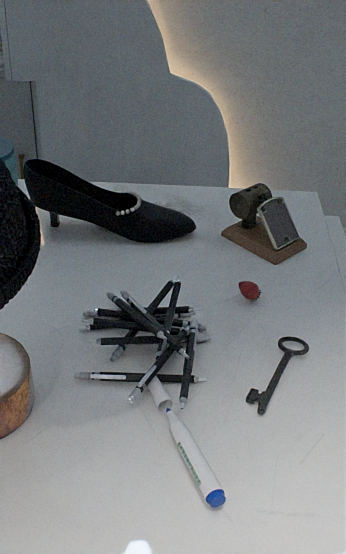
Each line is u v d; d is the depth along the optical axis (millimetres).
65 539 527
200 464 573
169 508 556
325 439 624
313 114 1807
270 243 896
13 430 622
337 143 1852
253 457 605
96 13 1627
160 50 1674
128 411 651
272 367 709
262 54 1720
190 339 717
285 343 743
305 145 1862
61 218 973
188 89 1730
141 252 899
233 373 700
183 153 1837
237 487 576
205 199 1033
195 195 1044
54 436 621
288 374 700
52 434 623
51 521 542
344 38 1681
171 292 822
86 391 673
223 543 528
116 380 684
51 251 896
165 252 900
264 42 1701
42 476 581
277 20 1666
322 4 1635
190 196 1040
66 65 1710
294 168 1905
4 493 564
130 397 635
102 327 754
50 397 664
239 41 1704
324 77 1745
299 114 1810
